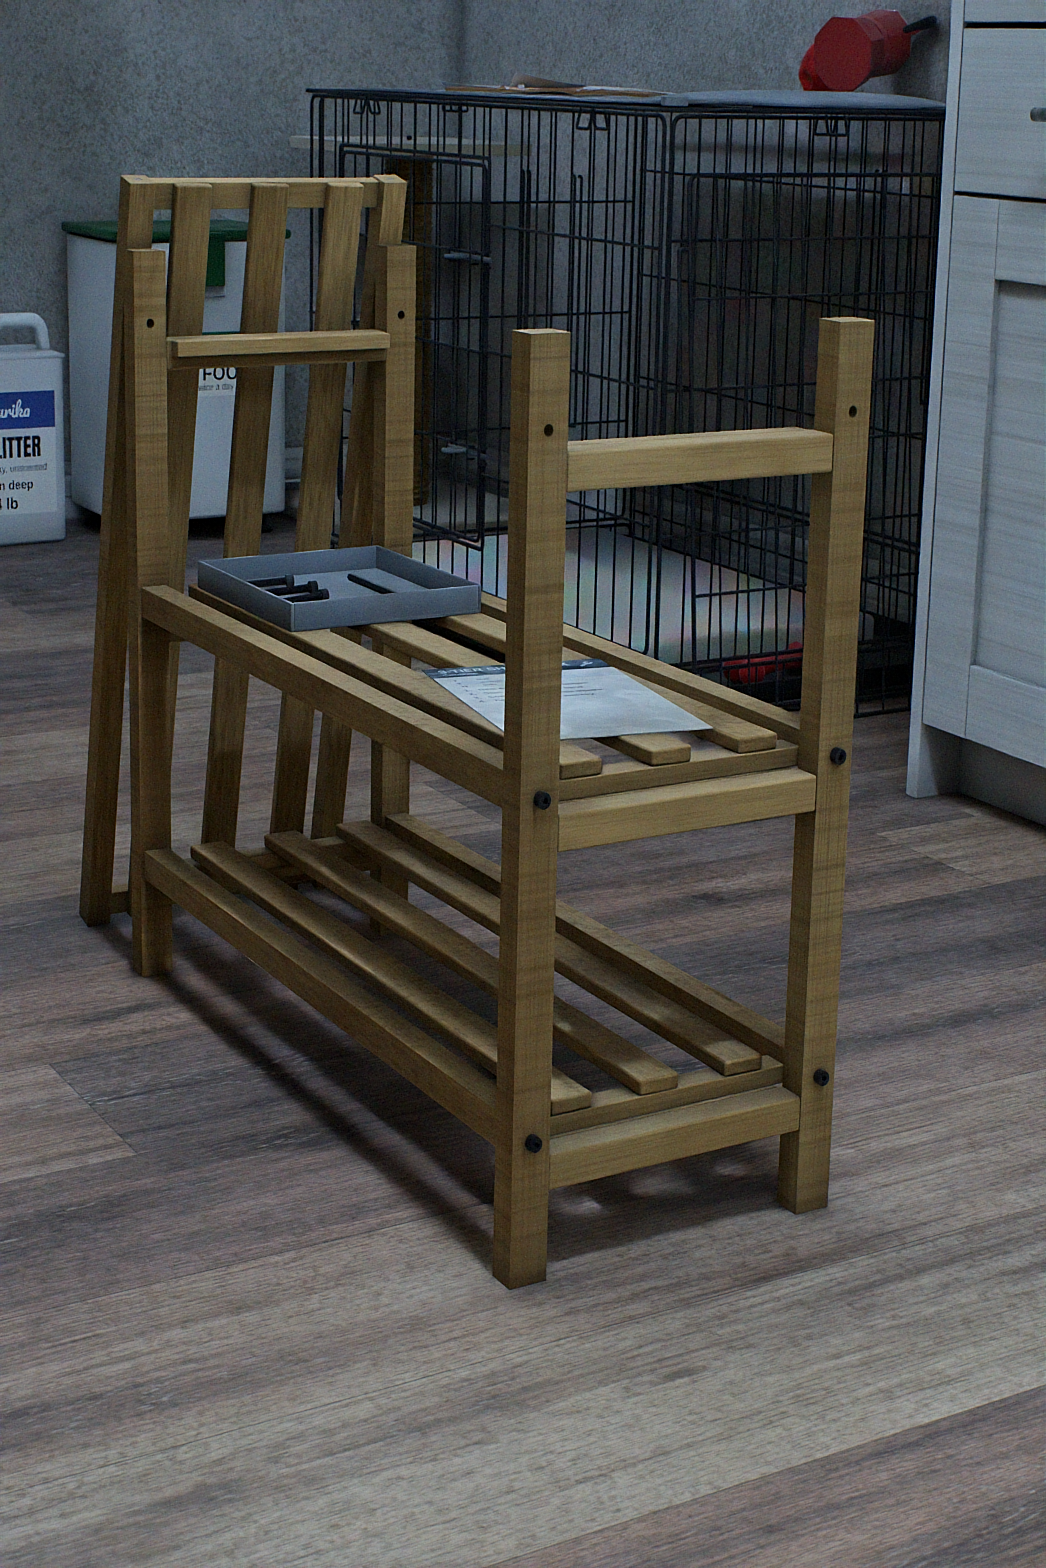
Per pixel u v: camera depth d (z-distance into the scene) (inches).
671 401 153.23
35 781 104.72
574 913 77.06
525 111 164.93
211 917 77.50
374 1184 68.17
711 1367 59.05
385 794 86.34
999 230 97.67
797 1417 56.97
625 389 157.60
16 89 156.30
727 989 83.20
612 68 155.40
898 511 135.17
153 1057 76.37
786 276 141.88
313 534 85.95
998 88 96.94
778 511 144.69
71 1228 65.18
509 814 60.17
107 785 85.68
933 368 101.89
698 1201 67.65
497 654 127.48
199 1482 53.77
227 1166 69.03
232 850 82.28
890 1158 70.63
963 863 97.06
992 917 90.95
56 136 158.23
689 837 99.43
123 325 79.30
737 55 143.93
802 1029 65.89
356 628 76.43
